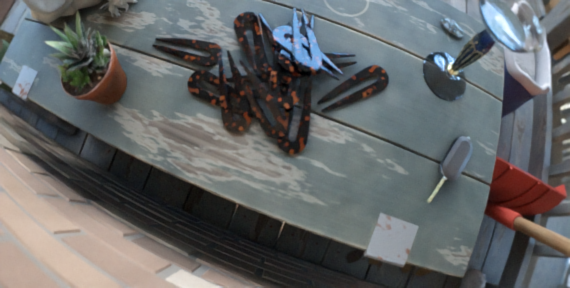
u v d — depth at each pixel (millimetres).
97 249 279
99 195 542
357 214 380
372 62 424
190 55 425
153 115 411
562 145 1357
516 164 854
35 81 429
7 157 374
